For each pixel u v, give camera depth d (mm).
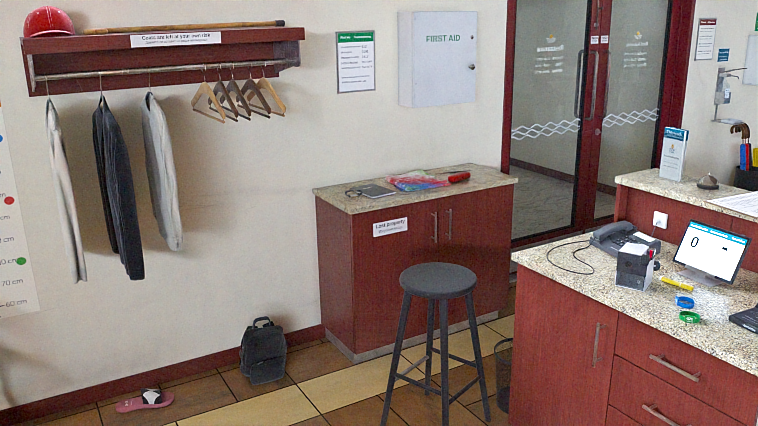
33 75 2333
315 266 3570
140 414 3010
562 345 2372
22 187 2705
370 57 3399
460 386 3216
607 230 2532
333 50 3288
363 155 3544
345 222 3179
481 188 3473
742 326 1889
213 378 3308
